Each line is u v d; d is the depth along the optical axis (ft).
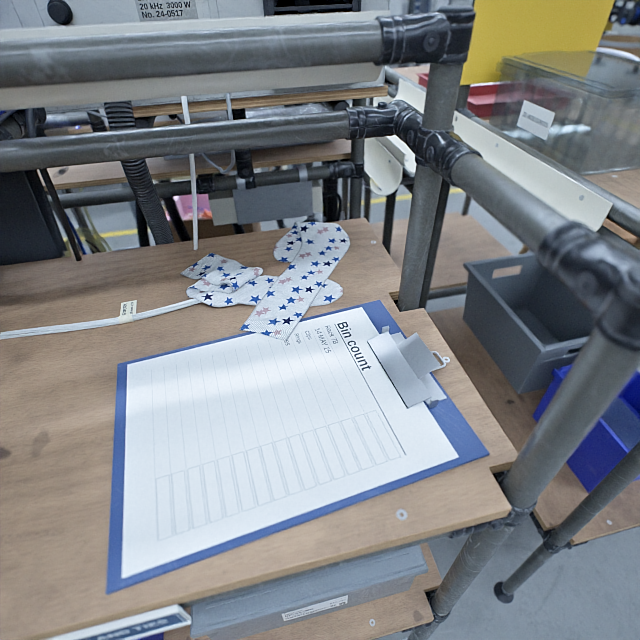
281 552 0.986
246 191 2.762
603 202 1.818
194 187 1.747
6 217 2.039
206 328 1.591
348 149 2.854
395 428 1.223
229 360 1.445
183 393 1.340
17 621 0.893
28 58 0.883
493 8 2.464
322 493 1.080
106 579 0.951
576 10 2.578
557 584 3.516
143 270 1.898
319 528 1.026
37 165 1.271
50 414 1.302
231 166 1.838
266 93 1.872
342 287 1.769
